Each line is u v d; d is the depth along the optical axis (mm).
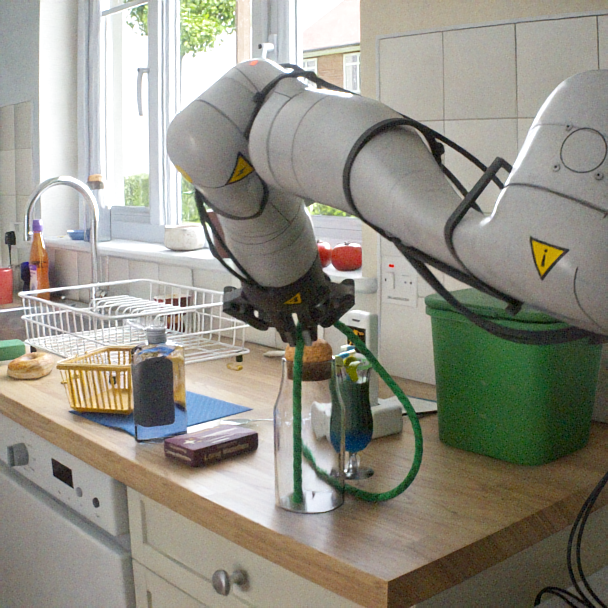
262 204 662
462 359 1154
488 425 1137
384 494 986
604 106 359
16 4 2738
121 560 1268
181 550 1170
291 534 914
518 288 388
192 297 2076
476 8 1380
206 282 2024
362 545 883
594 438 1207
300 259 745
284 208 686
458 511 966
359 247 1736
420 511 970
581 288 354
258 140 553
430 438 1236
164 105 2366
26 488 1538
